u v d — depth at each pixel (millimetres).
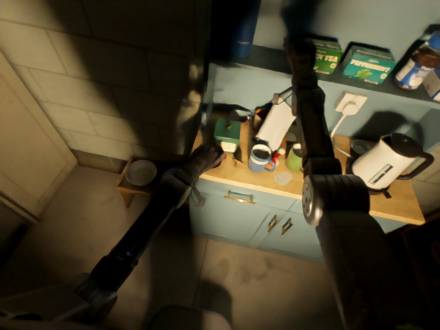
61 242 1533
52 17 925
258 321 1388
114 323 1309
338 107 952
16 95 1225
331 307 1475
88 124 1438
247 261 1588
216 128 921
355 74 767
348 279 262
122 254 474
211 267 1541
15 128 1258
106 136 1504
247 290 1482
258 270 1561
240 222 1264
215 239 1553
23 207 1433
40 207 1543
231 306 1420
